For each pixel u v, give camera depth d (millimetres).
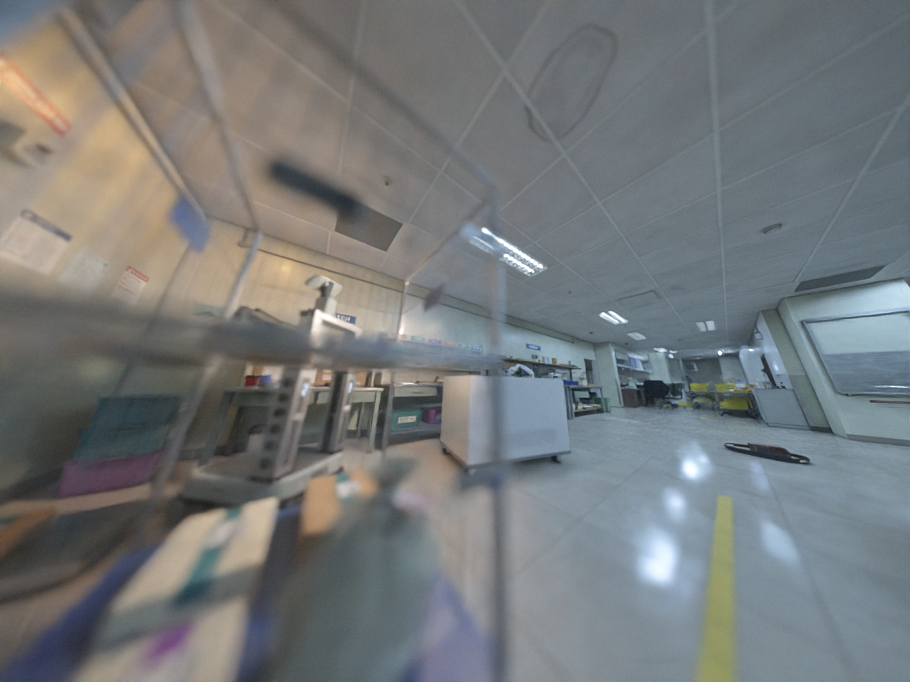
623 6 805
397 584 334
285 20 855
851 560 764
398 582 336
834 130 1172
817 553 793
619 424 3406
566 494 1179
